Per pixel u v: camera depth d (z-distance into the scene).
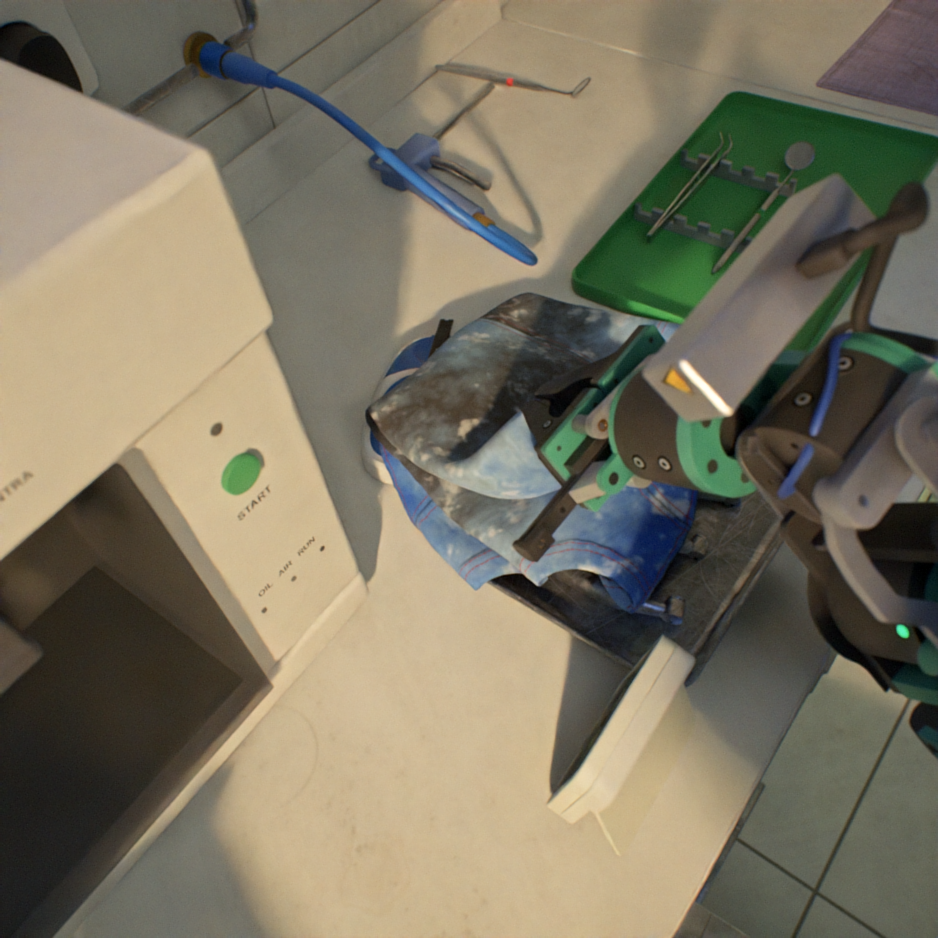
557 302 0.676
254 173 0.782
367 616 0.549
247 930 0.451
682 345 0.284
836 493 0.294
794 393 0.326
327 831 0.475
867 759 1.338
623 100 0.853
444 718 0.505
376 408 0.579
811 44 0.872
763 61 0.864
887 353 0.319
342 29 0.816
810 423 0.313
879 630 0.354
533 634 0.530
